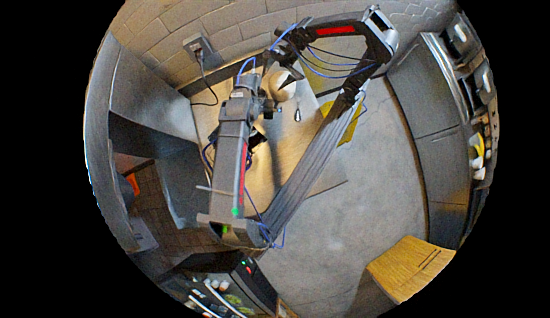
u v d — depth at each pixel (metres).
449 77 0.778
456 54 0.811
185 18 0.394
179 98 0.641
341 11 0.625
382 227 1.427
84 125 0.077
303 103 0.759
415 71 1.145
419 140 1.373
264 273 1.341
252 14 0.514
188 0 0.333
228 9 0.449
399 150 1.571
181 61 0.569
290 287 1.298
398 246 1.272
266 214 0.647
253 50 0.715
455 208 0.837
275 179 0.703
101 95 0.170
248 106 0.379
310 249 1.404
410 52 1.105
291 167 0.712
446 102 0.900
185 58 0.567
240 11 0.479
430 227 1.246
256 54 0.696
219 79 0.755
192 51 0.519
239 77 0.435
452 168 0.936
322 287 1.290
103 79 0.173
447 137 0.930
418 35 0.895
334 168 0.710
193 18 0.412
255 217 1.469
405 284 0.590
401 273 0.807
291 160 0.717
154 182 1.508
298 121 0.735
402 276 0.750
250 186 0.697
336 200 1.496
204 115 0.752
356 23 0.346
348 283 1.289
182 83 0.676
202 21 0.445
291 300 1.243
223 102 0.392
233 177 0.299
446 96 0.882
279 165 0.713
